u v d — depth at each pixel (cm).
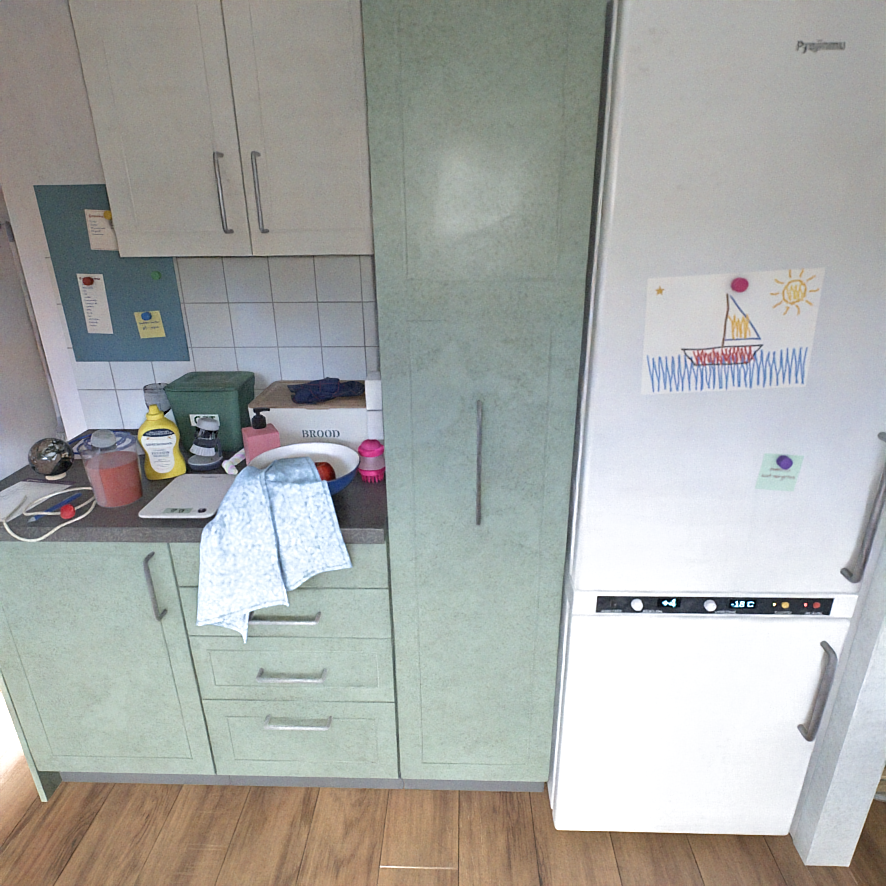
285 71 119.7
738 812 147.4
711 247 99.2
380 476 146.4
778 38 88.2
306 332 172.2
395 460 123.6
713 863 147.9
